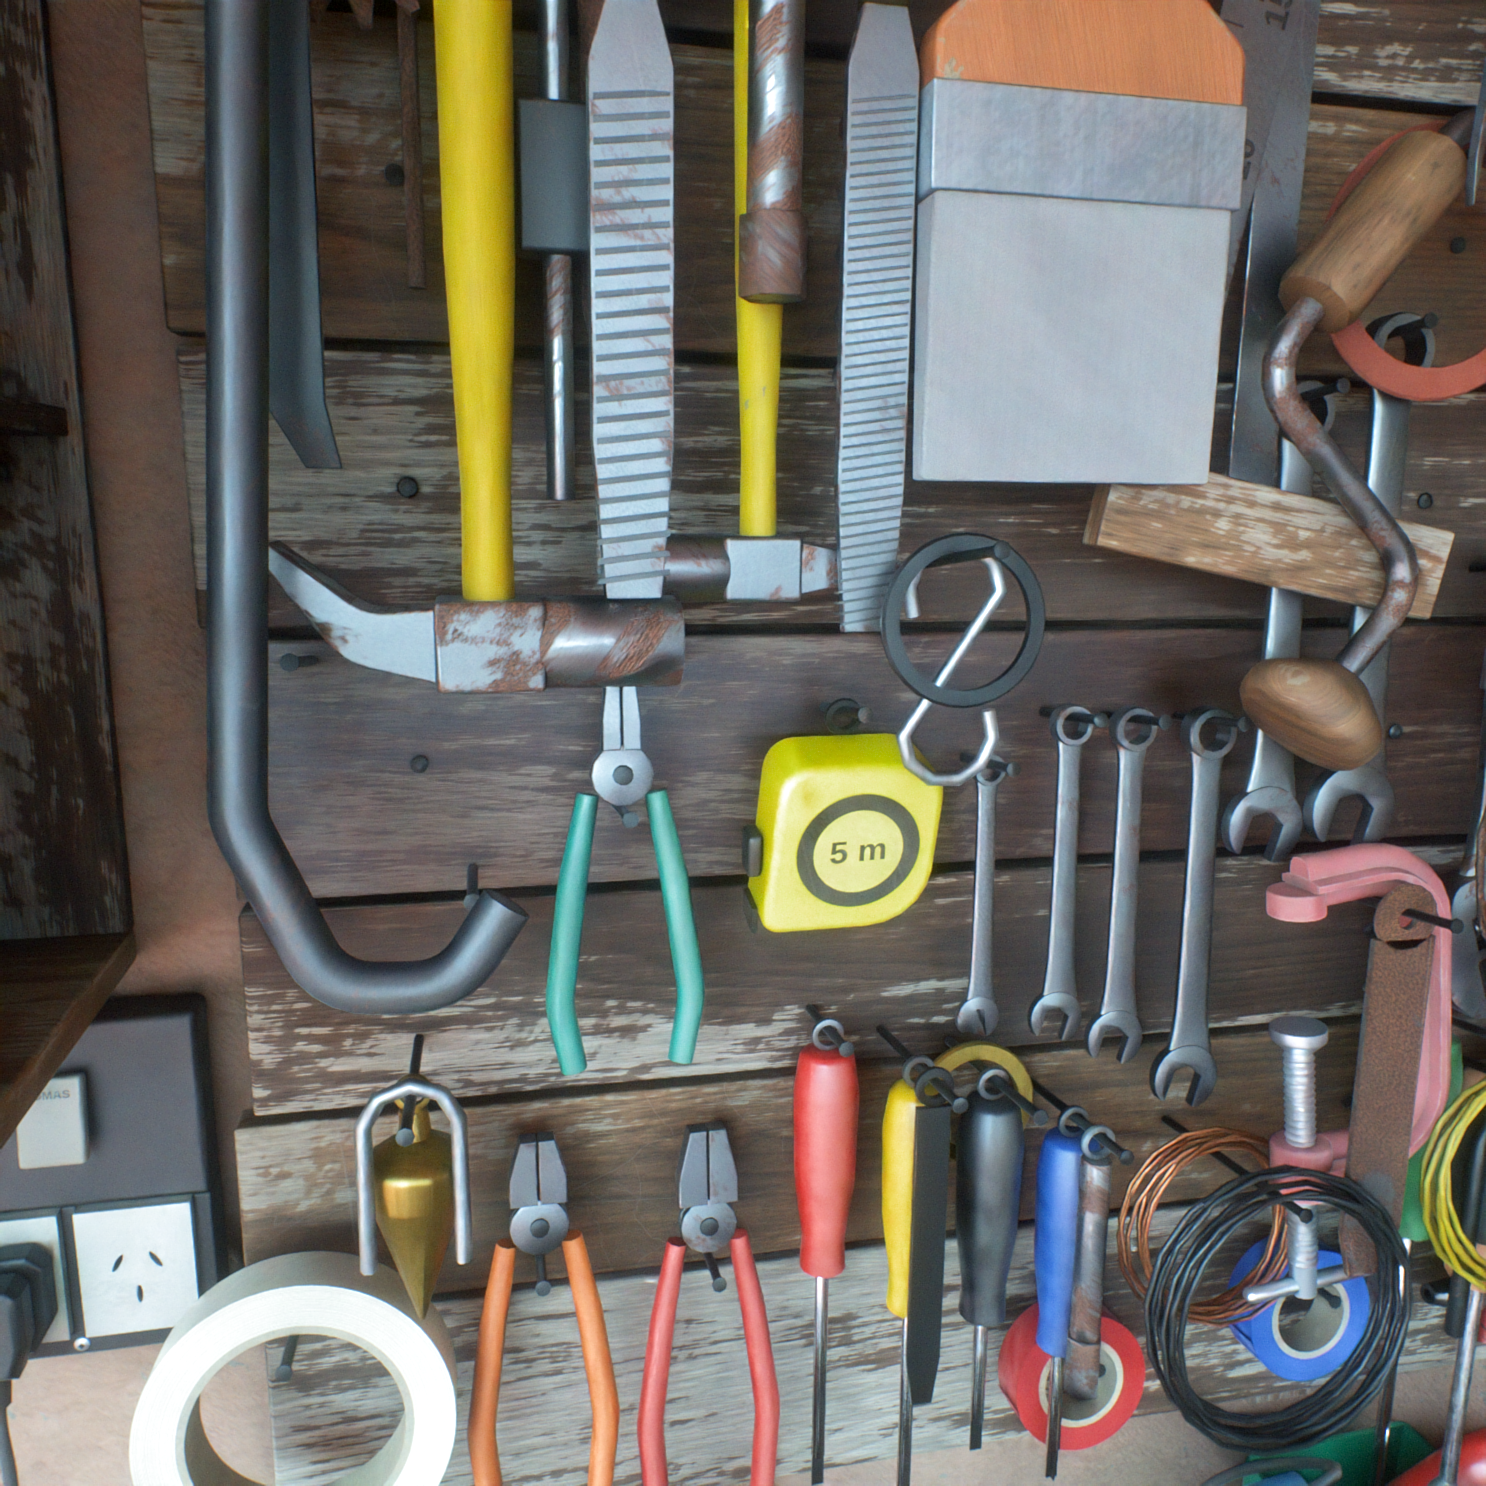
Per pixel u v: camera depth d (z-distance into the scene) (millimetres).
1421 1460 594
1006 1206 475
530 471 436
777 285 374
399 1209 409
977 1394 500
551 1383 515
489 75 348
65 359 418
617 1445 528
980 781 470
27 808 445
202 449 412
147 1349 507
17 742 440
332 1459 500
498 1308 465
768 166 368
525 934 472
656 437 380
